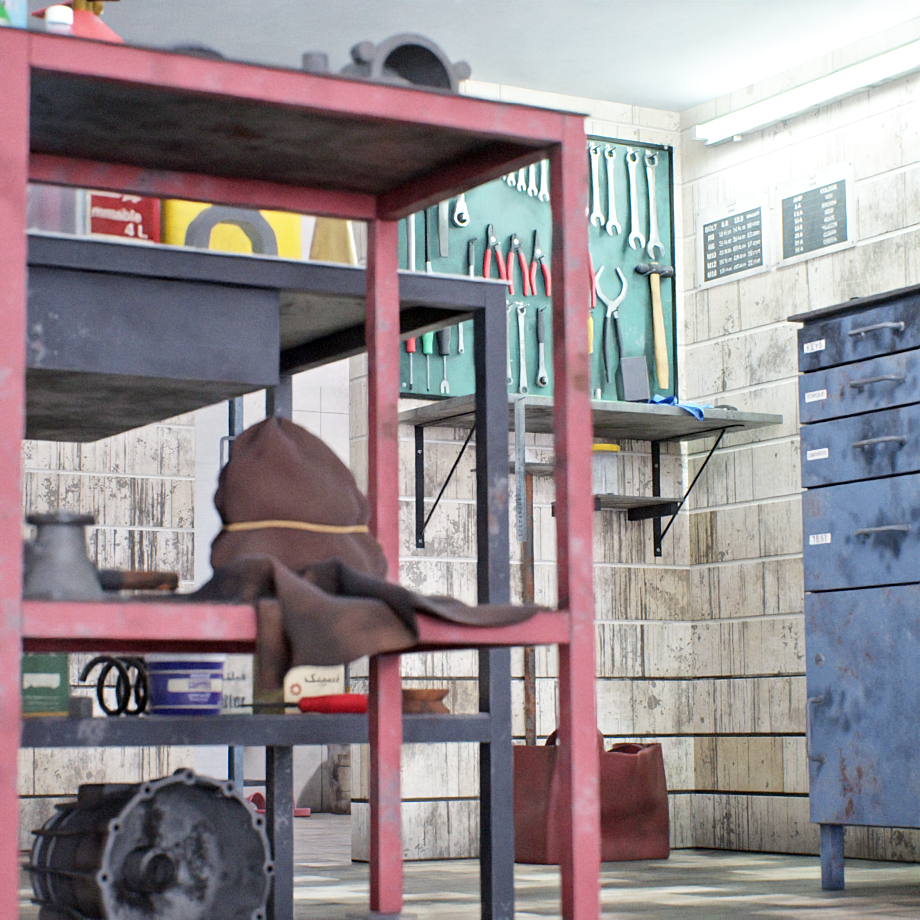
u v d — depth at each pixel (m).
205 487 6.184
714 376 5.700
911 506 4.069
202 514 6.170
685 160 5.856
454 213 5.465
